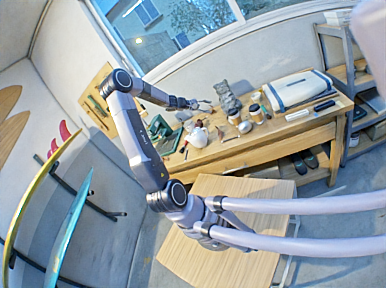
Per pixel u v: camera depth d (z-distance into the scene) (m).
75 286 0.621
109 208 1.538
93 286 0.804
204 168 0.980
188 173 1.026
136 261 1.430
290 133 0.774
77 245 0.938
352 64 0.587
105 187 1.600
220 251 0.536
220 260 0.506
